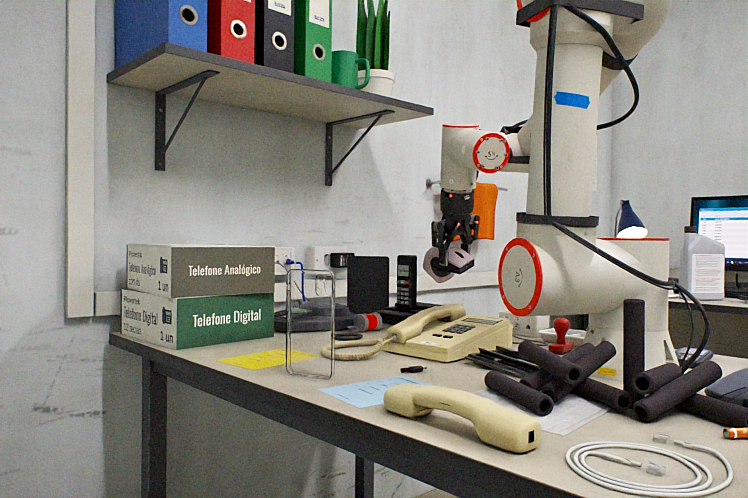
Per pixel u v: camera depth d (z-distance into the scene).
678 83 2.731
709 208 2.454
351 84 1.448
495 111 2.272
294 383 0.831
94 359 1.268
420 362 0.982
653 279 0.797
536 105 0.849
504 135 1.170
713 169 2.624
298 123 1.630
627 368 0.723
